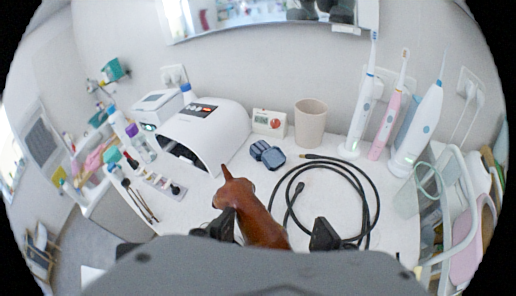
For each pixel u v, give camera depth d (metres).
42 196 0.578
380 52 0.225
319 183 0.284
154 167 0.378
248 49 0.366
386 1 0.138
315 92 0.372
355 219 0.217
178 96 0.467
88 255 0.676
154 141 0.467
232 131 0.346
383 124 0.237
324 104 0.310
